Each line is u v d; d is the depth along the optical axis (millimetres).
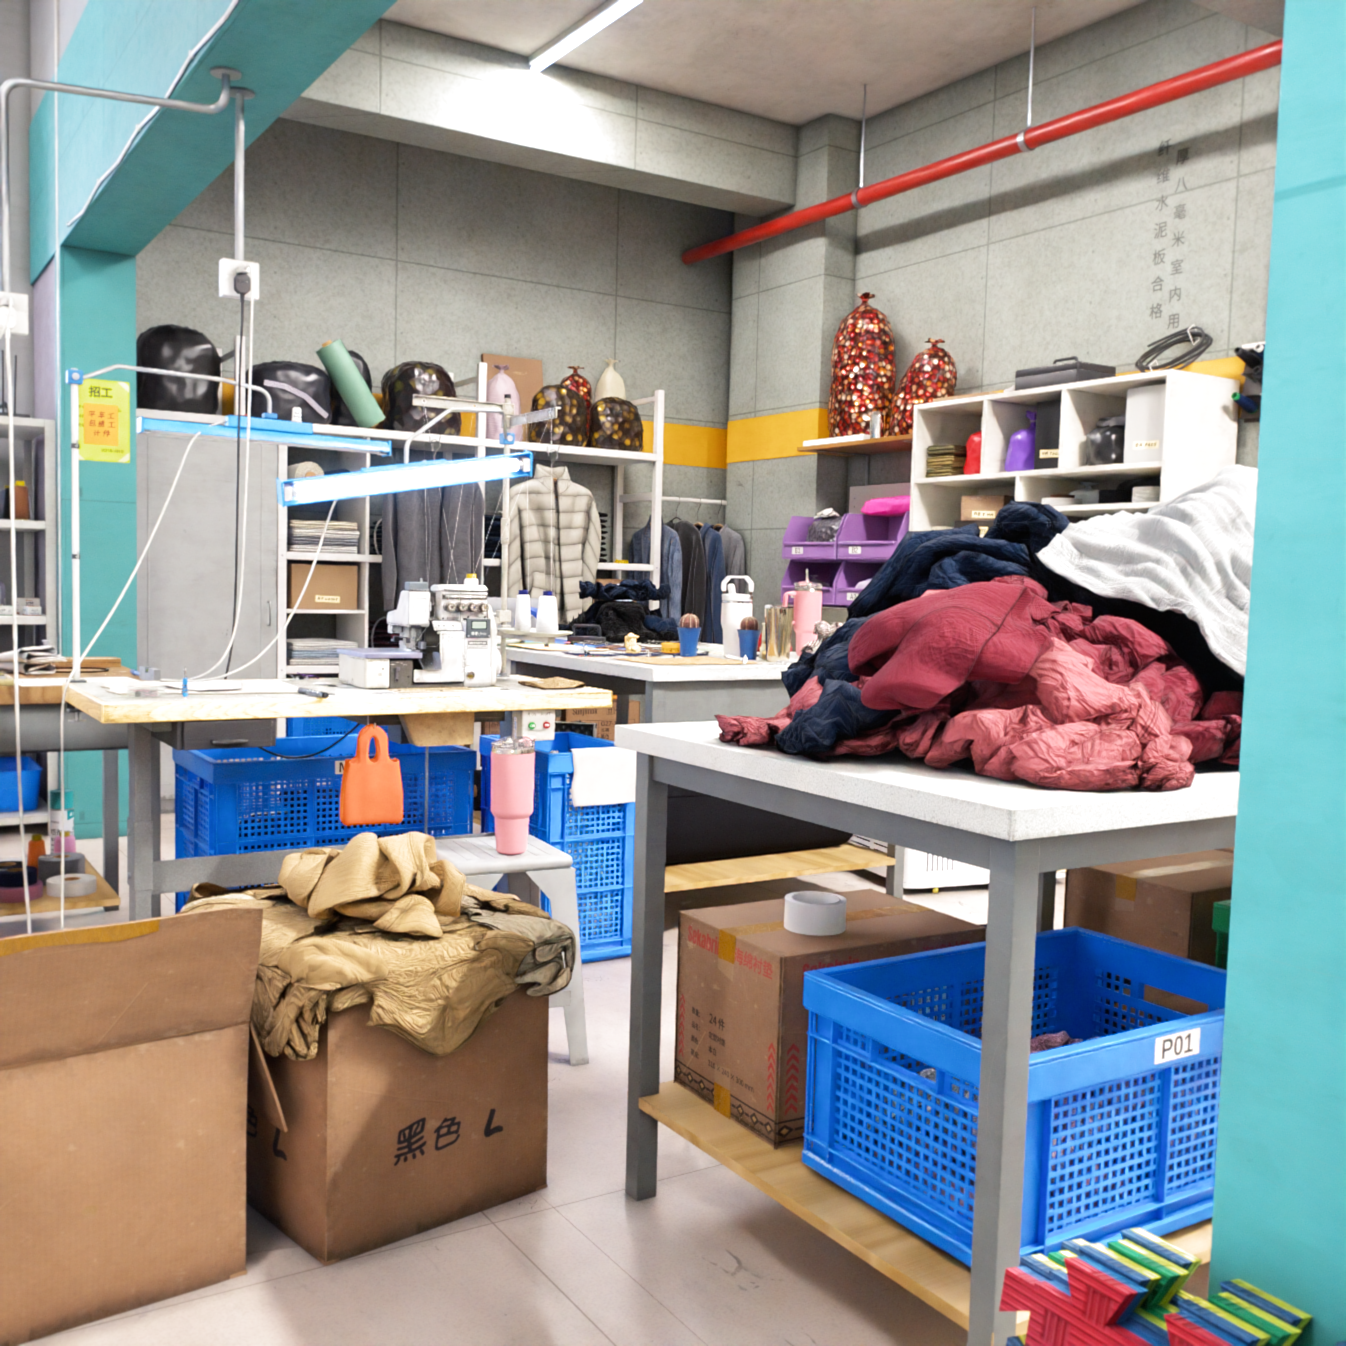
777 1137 2027
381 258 6359
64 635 4964
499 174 6645
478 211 6602
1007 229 5702
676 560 6765
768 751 1916
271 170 6055
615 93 6031
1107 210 5257
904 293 6251
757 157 6469
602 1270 2009
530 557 6291
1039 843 1523
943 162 5550
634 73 5954
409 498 5964
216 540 5620
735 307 7065
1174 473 4605
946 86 5995
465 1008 2088
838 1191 1896
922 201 6138
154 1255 1867
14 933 3748
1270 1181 811
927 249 6116
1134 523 2150
